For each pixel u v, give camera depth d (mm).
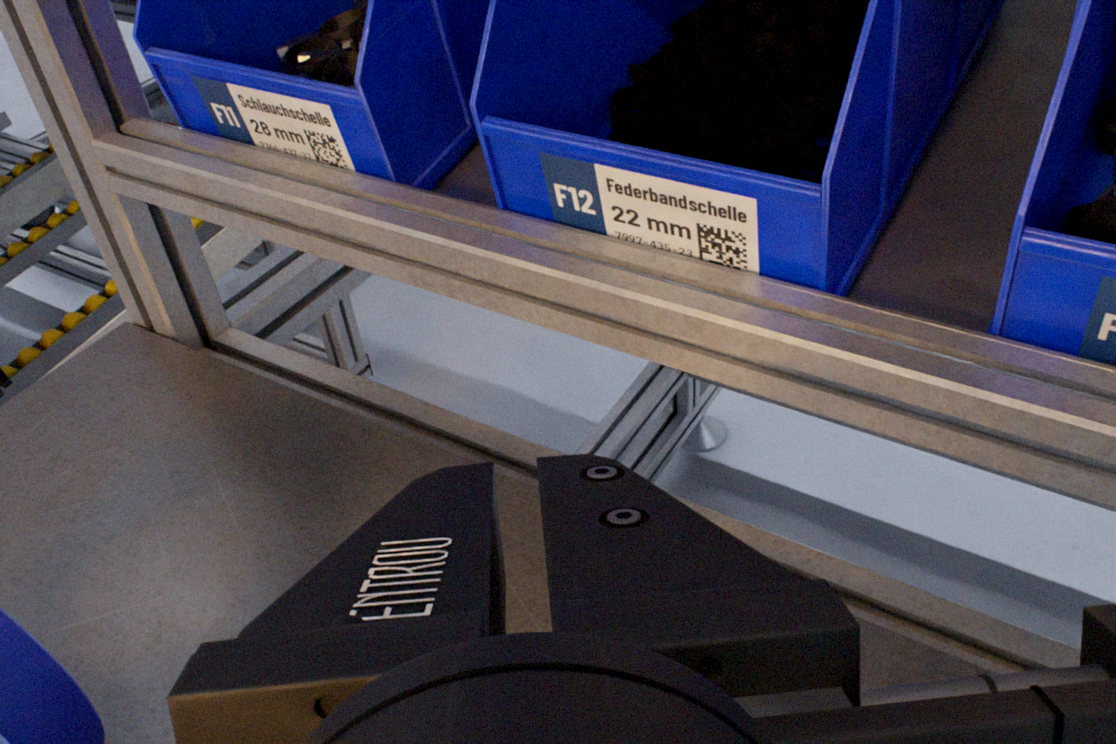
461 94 461
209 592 428
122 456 500
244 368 580
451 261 402
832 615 112
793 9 470
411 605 137
